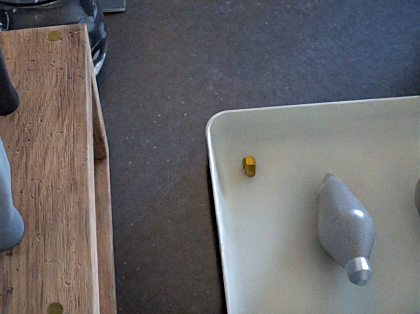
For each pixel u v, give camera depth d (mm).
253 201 479
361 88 526
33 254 334
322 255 460
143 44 546
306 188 483
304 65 536
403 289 448
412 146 499
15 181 353
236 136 501
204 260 461
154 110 516
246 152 497
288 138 502
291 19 557
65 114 372
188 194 484
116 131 508
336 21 557
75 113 372
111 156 498
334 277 452
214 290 451
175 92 524
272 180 486
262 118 495
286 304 444
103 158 488
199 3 565
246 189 483
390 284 450
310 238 466
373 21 557
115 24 555
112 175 491
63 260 332
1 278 328
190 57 539
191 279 454
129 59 539
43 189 350
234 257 458
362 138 502
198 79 529
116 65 536
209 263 460
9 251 334
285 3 565
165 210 478
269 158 495
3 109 368
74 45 394
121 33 551
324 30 552
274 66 535
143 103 519
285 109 491
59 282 327
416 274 453
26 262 332
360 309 442
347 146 499
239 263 457
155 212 477
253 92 524
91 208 352
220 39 548
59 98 377
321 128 504
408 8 564
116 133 507
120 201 481
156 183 488
